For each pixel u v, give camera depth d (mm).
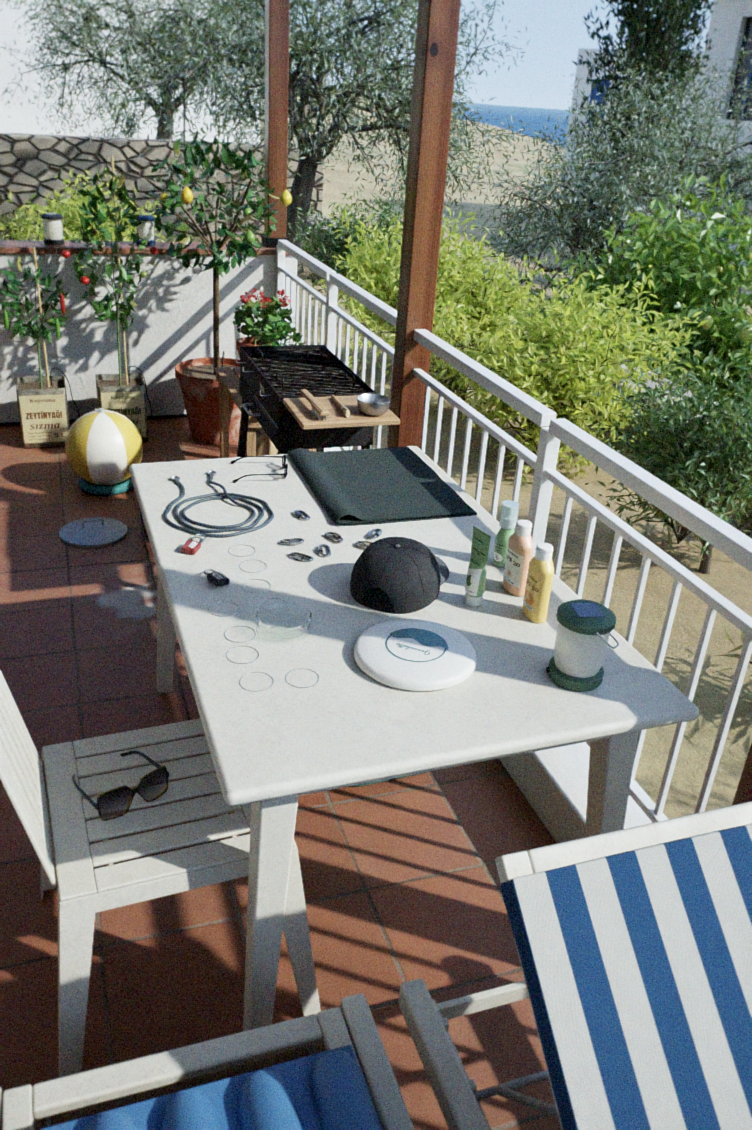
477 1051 1779
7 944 1935
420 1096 1692
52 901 2043
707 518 1769
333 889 2123
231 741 1452
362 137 8500
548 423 2327
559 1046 1080
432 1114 1663
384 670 1615
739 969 1173
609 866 1188
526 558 1890
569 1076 1069
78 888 1524
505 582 1952
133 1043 1752
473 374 2666
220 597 1858
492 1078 1731
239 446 3508
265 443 4069
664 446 3597
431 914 2074
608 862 1190
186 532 2118
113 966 1902
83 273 4232
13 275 4465
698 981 1154
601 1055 1088
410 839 2281
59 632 3034
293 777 1384
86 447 3896
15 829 2232
